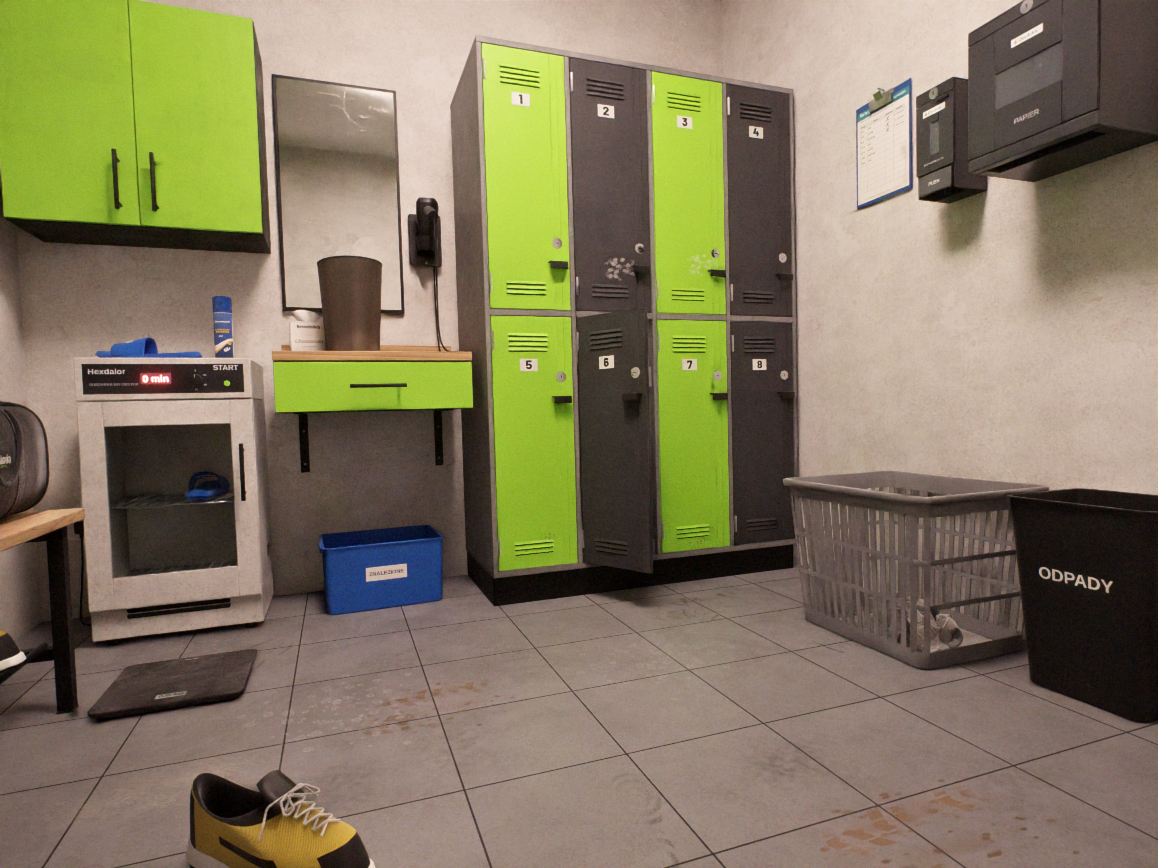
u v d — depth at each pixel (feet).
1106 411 5.054
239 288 7.600
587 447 7.274
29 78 6.124
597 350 7.108
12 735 4.479
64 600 4.778
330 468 8.000
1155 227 4.706
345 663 5.625
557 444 7.254
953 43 6.147
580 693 4.900
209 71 6.623
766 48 8.726
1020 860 2.999
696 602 7.113
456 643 6.042
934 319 6.463
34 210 6.168
